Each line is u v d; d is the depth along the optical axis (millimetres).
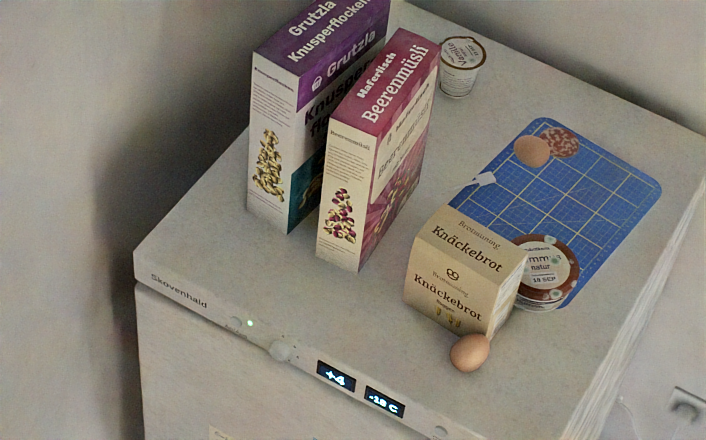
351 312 1713
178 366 1873
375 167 1607
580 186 1888
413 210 1835
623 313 1750
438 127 1943
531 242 1753
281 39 1608
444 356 1680
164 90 1947
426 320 1715
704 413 2459
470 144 1927
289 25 1626
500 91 2005
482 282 1604
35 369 1967
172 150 2065
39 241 1806
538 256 1739
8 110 1590
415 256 1655
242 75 2178
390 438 1704
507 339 1706
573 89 2023
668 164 1937
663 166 1933
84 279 1985
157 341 1857
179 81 1979
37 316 1898
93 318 2075
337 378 1680
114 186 1940
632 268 1801
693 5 1904
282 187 1723
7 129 1607
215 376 1835
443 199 1853
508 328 1718
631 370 2503
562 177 1896
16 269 1782
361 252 1720
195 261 1744
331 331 1691
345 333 1690
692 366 2407
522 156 1881
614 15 1992
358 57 1682
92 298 2040
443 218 1651
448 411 1627
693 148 1963
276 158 1693
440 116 1959
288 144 1659
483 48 1959
